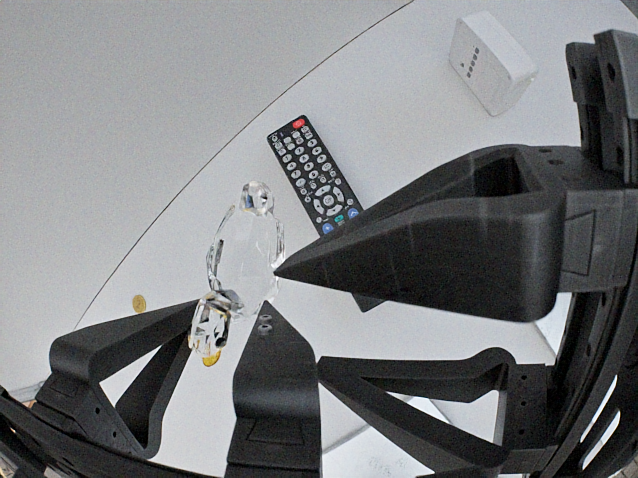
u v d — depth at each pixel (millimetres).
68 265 295
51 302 309
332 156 331
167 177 328
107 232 315
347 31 318
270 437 60
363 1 283
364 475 287
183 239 361
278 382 67
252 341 90
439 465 81
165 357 114
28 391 376
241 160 352
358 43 335
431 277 56
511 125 293
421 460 87
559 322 259
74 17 115
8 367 293
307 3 245
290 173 317
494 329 285
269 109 350
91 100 181
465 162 75
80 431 56
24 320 279
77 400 61
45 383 62
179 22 183
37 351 345
